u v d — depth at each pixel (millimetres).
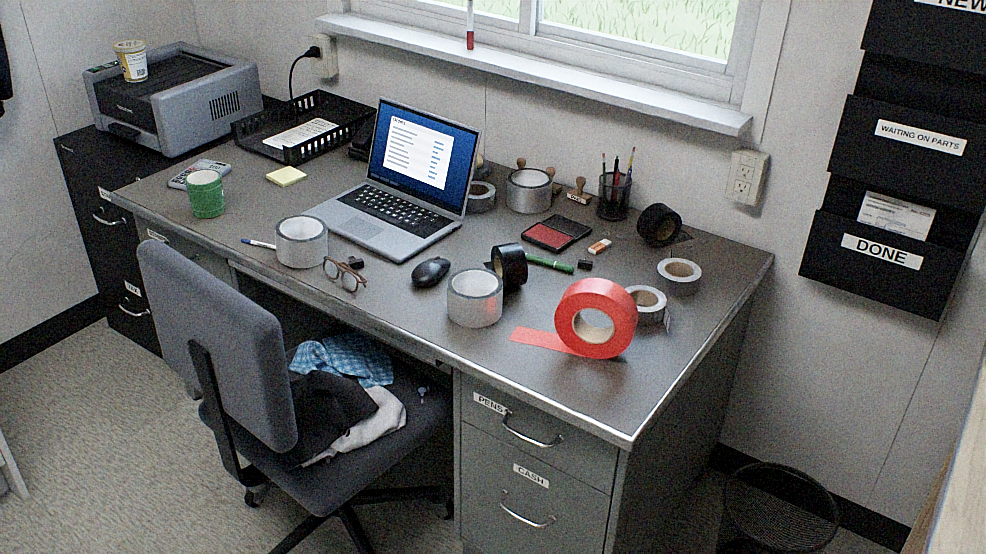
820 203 1794
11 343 2588
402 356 2712
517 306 1708
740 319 1911
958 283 1720
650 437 1559
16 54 2303
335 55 2439
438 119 1957
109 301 2707
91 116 2561
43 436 2369
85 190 2439
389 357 1991
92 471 2264
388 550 2072
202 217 1974
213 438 2381
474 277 1696
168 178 2150
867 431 1987
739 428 2213
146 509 2159
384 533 2115
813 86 1687
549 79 1947
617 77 1962
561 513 1665
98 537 2080
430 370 2657
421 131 1992
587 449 1530
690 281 1731
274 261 1829
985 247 1634
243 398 1491
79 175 2417
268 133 2388
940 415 1856
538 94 2094
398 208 2009
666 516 1979
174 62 2507
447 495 2132
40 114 2421
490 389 1614
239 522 2133
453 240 1921
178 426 2418
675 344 1613
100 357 2671
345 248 1881
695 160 1922
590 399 1475
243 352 1403
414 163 2020
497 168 2239
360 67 2415
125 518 2133
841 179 1737
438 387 1909
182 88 2255
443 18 2195
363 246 1880
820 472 2124
